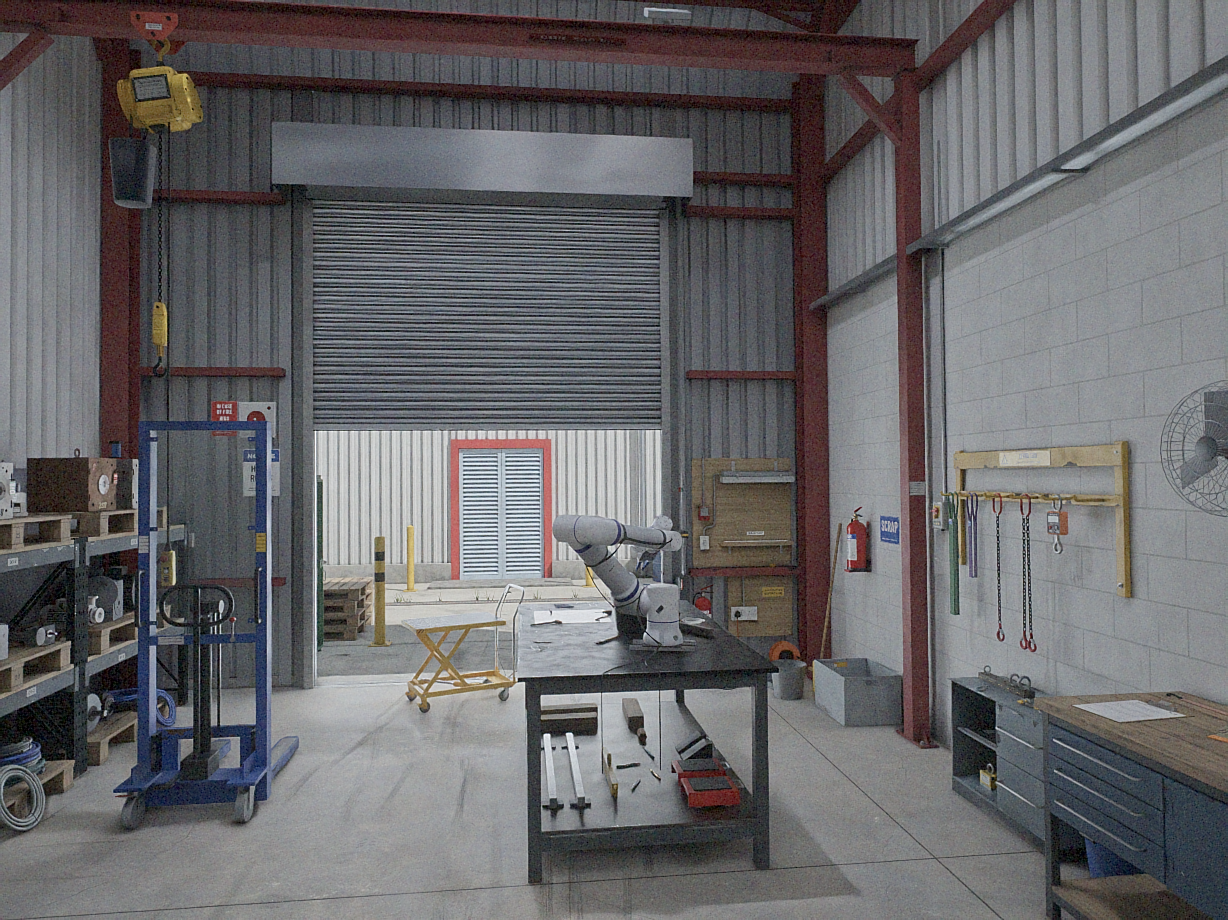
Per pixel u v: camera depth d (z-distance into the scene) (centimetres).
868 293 607.7
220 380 660.5
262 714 420.2
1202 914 284.7
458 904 321.2
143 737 413.3
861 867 348.7
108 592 509.6
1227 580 300.7
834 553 660.7
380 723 559.8
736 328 711.5
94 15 467.2
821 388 688.2
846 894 326.3
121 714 536.7
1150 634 337.7
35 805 403.9
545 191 649.9
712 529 703.4
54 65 566.5
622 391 693.9
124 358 624.0
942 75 507.4
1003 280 438.4
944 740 502.7
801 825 391.0
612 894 327.9
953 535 469.5
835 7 645.0
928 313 518.9
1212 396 277.1
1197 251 313.1
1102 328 364.3
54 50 566.6
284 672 661.6
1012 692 402.5
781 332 717.9
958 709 434.0
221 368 649.2
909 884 333.9
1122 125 330.2
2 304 507.7
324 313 664.4
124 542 517.8
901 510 522.5
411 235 676.0
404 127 638.1
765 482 709.7
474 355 679.9
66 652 446.8
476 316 678.3
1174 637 325.3
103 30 466.6
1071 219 384.2
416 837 381.5
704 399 710.7
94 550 481.2
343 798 428.9
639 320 694.5
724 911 314.4
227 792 417.4
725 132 714.8
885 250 590.4
